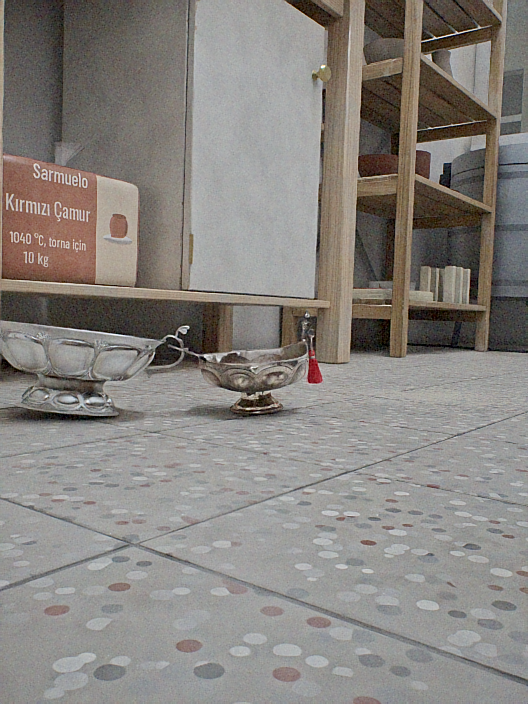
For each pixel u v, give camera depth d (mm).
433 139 2429
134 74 1200
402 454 534
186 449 518
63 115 1328
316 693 191
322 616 240
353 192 1487
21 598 246
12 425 595
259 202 1276
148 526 332
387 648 219
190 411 714
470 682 200
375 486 426
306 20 1361
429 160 2075
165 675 197
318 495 399
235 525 338
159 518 346
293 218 1369
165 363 1342
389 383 1092
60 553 291
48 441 530
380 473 461
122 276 1087
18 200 932
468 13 2204
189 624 230
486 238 2315
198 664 204
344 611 244
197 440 557
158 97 1165
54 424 607
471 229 2526
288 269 1367
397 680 199
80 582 262
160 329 1653
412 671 205
